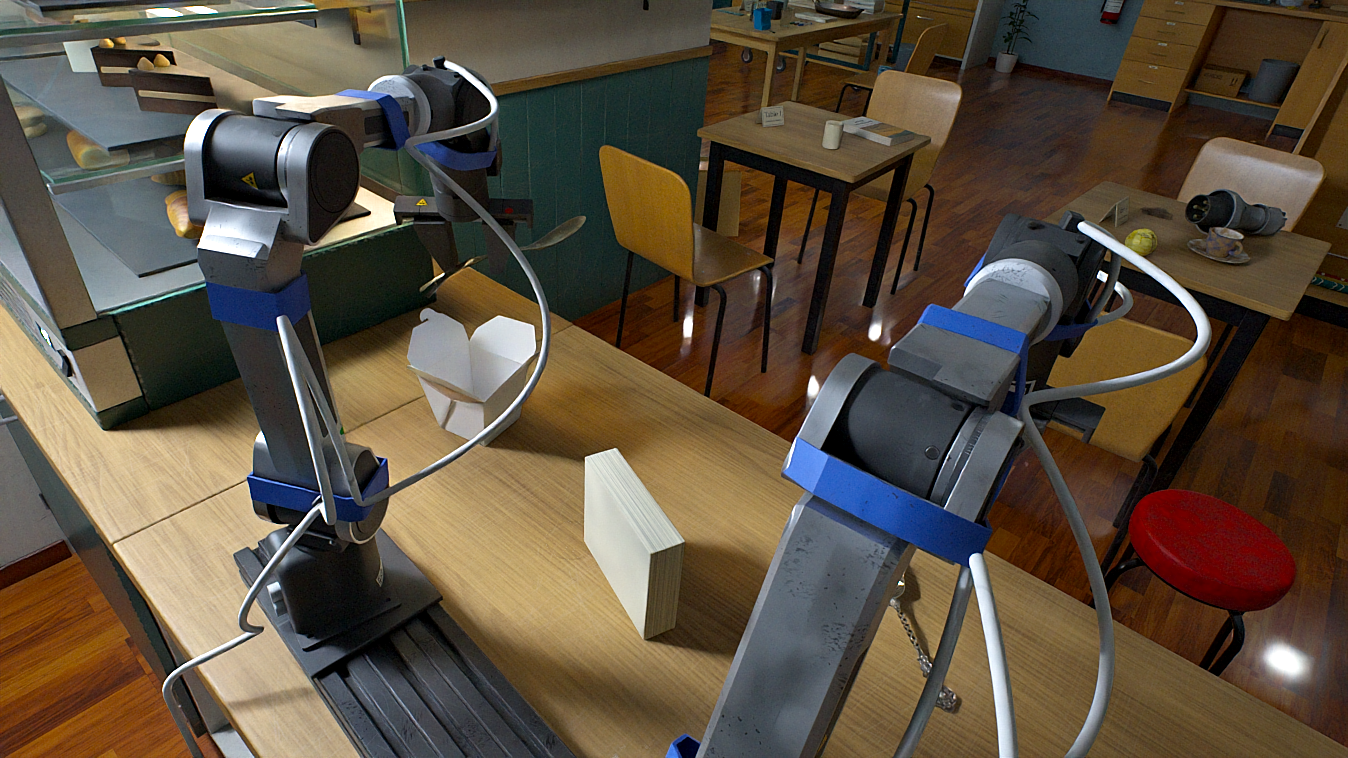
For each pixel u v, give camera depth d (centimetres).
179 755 153.9
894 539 33.8
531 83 239.9
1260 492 243.7
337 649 67.3
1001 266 48.1
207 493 88.4
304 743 64.9
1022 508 230.5
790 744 35.6
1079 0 723.8
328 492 49.6
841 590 34.0
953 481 35.3
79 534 145.5
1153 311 344.9
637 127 287.2
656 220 233.6
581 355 117.5
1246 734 71.1
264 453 62.3
